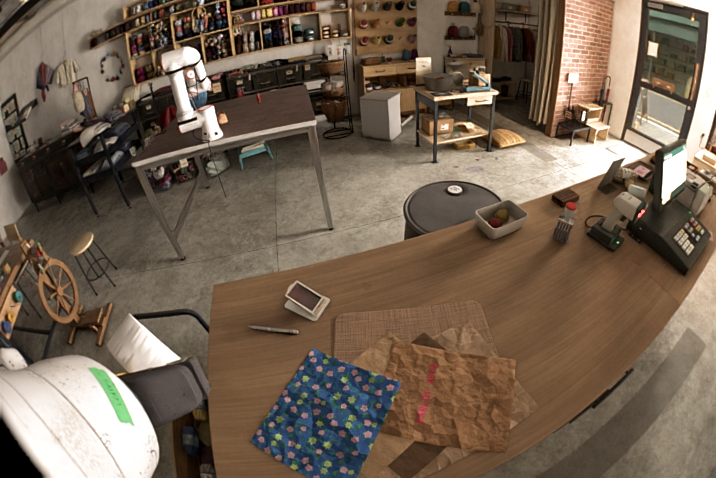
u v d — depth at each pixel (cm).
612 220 77.5
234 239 216.3
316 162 198.2
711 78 210.9
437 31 452.5
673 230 72.1
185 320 142.6
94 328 104.9
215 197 271.0
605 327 54.9
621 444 70.9
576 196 99.9
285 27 352.0
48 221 204.2
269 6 330.2
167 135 183.3
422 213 127.1
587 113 349.8
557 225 81.7
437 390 47.5
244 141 173.1
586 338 53.6
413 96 450.4
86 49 230.2
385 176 300.7
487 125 422.5
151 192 160.0
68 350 82.2
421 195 139.1
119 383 6.5
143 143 274.5
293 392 46.3
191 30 293.7
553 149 349.8
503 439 36.9
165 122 306.6
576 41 324.8
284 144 382.6
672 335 114.8
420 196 138.4
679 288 58.2
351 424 41.1
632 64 326.1
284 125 177.9
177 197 270.6
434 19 440.5
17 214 185.0
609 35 342.8
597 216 92.6
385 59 445.4
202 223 232.8
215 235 219.4
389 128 365.1
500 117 454.3
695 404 67.9
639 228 78.7
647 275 65.8
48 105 217.5
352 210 251.8
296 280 74.1
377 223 236.1
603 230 79.4
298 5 345.6
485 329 60.0
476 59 462.9
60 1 147.3
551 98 363.5
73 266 154.1
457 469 33.0
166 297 155.5
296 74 369.6
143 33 275.1
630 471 54.9
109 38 241.5
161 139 176.7
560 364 49.4
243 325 59.8
